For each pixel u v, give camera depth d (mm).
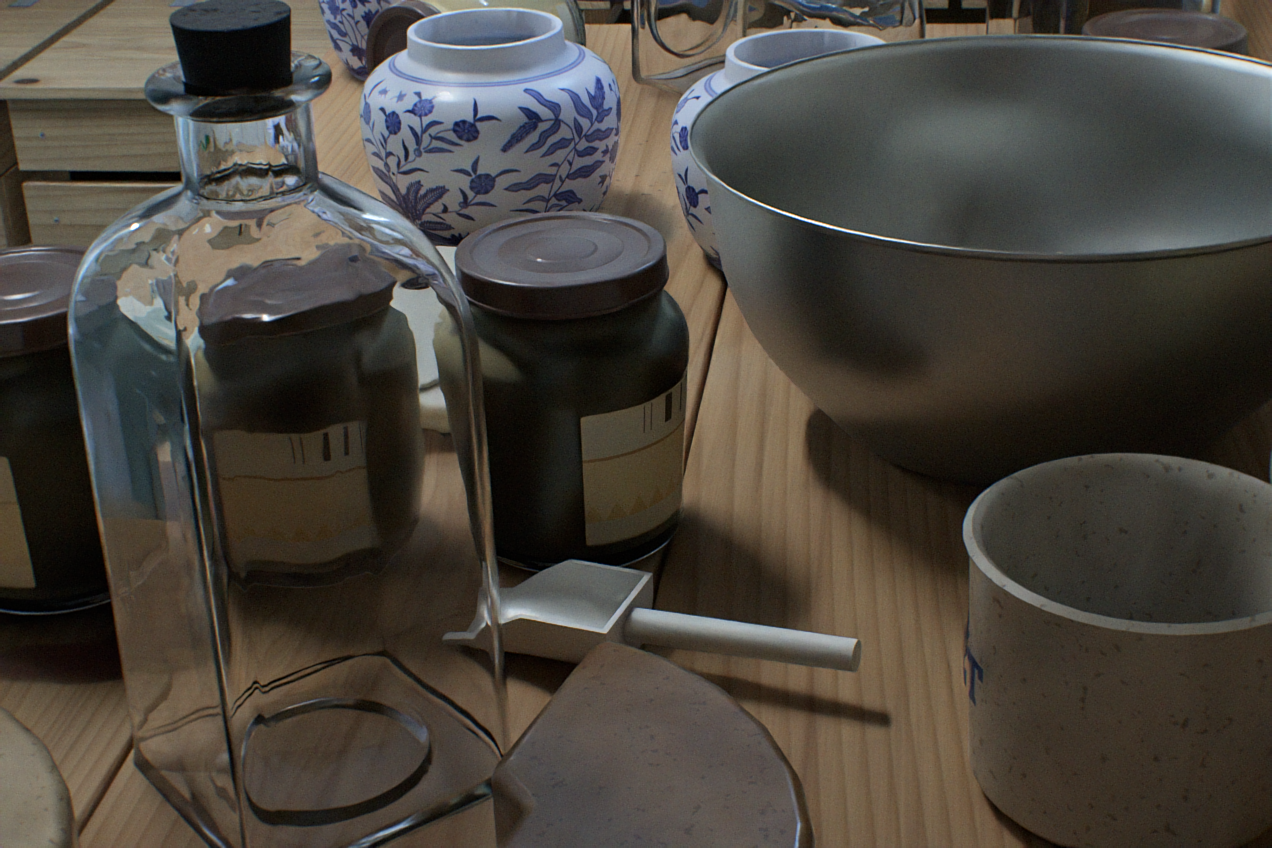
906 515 733
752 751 550
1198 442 719
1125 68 852
